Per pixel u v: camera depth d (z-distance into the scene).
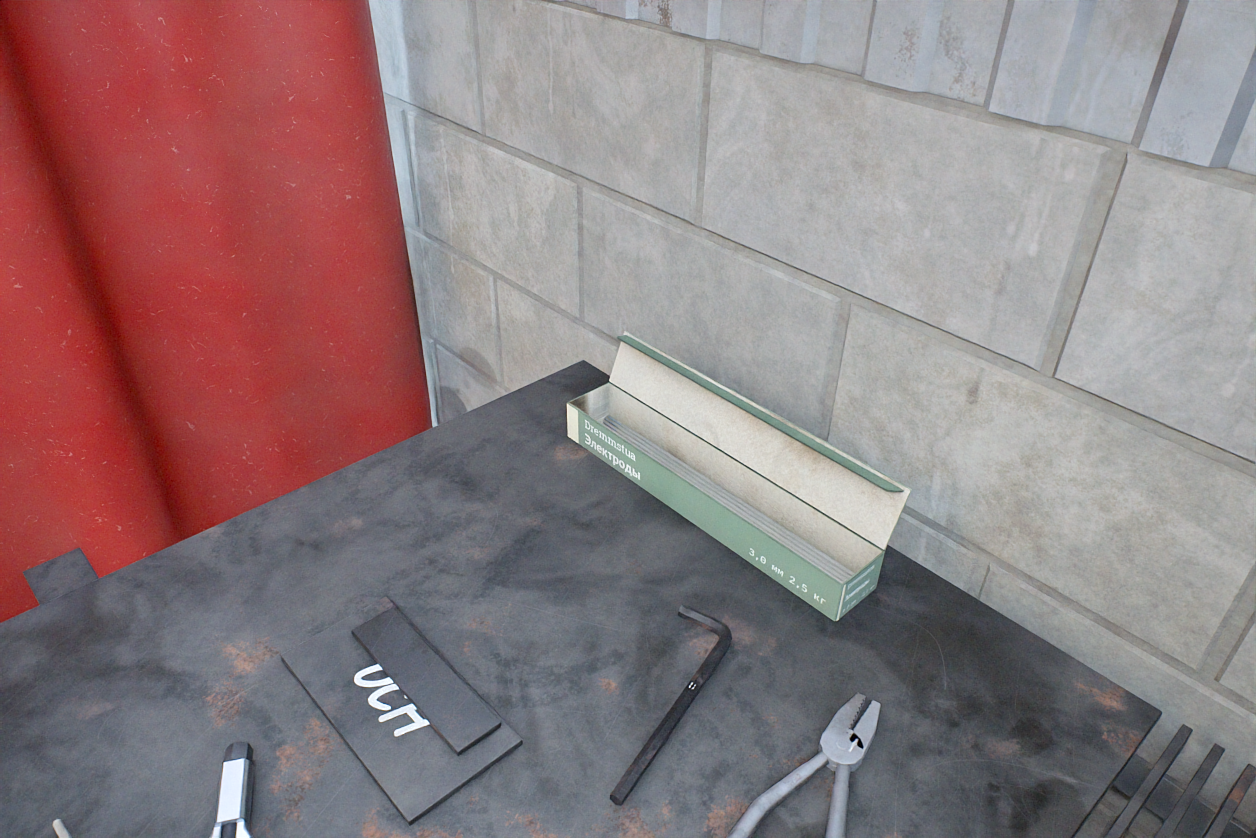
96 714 0.714
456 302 1.466
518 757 0.689
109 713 0.715
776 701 0.734
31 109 1.044
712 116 0.914
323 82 1.235
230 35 1.158
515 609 0.811
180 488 1.441
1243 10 0.562
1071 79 0.656
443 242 1.430
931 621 0.807
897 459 0.907
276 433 1.462
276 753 0.688
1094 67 0.644
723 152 0.921
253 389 1.401
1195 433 0.682
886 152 0.784
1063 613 0.832
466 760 0.679
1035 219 0.710
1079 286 0.709
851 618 0.808
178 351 1.341
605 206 1.095
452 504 0.925
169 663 0.755
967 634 0.796
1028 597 0.855
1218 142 0.599
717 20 0.870
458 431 1.028
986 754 0.698
